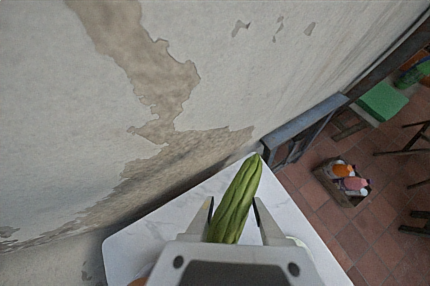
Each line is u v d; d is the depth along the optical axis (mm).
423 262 731
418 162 1032
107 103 94
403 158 1060
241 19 95
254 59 138
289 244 85
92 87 81
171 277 59
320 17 134
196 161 321
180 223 340
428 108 1271
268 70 167
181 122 162
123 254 315
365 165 1062
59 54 60
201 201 361
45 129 84
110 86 86
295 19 120
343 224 892
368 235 846
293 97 310
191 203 360
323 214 931
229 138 310
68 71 68
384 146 1122
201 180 582
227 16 88
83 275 276
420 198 909
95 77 77
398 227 845
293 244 85
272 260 65
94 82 79
